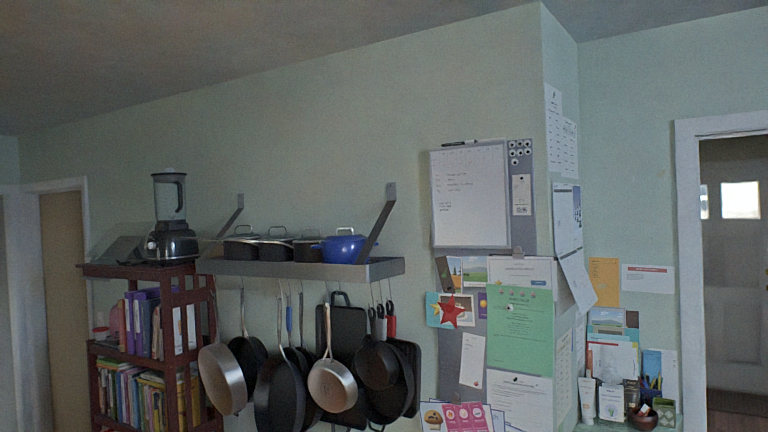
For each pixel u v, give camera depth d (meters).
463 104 1.686
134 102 2.656
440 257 1.742
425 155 1.772
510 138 1.603
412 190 1.806
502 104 1.612
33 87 2.257
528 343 1.586
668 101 1.816
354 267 1.662
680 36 1.786
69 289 3.390
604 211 1.950
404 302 1.844
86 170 3.039
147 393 2.302
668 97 1.815
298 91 2.082
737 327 4.481
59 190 3.340
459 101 1.693
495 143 1.603
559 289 1.606
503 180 1.597
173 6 1.453
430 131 1.757
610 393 1.725
